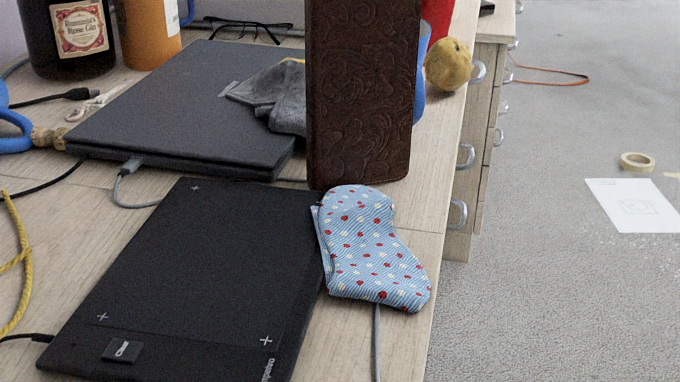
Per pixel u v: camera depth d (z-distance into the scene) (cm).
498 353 150.4
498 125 252.1
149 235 56.4
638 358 149.8
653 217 199.2
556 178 218.4
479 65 128.1
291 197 61.9
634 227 194.5
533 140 241.8
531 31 350.3
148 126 70.9
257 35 102.1
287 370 43.8
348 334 48.1
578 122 255.4
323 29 56.3
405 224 60.3
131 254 54.1
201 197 61.6
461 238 175.2
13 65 92.4
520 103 270.1
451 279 172.7
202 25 106.2
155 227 57.4
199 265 53.0
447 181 67.0
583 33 348.5
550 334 155.9
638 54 321.8
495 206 203.2
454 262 178.9
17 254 55.7
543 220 197.0
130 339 45.9
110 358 44.1
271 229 57.4
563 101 272.4
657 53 323.4
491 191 210.8
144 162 67.8
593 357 149.8
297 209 60.2
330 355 46.3
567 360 148.9
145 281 51.2
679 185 215.7
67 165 68.7
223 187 63.2
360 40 58.0
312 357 46.1
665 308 164.4
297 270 52.7
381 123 62.8
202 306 48.9
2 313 49.5
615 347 152.6
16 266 54.3
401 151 65.1
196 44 93.5
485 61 151.0
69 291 51.7
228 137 69.0
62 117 78.4
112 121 71.8
